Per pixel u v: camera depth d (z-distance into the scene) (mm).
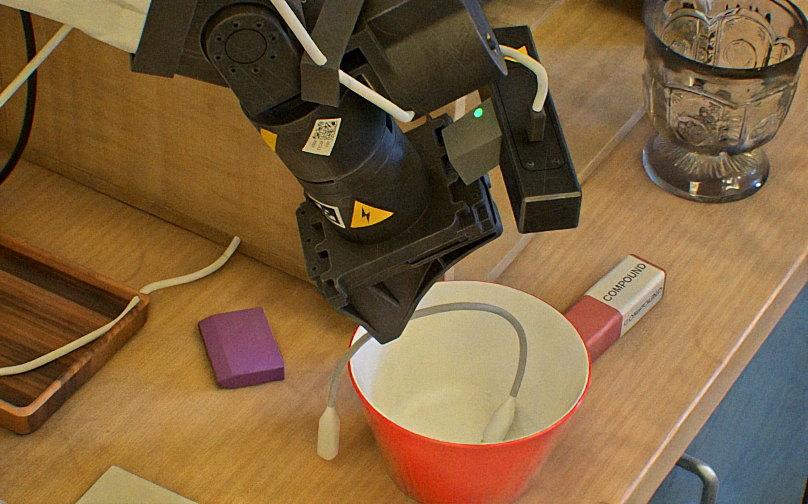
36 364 1317
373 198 1066
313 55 965
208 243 1424
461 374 1307
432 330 1292
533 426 1289
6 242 1390
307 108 1018
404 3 999
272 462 1273
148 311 1371
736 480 1659
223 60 978
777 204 1478
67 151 1455
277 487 1258
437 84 1018
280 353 1345
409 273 1142
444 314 1290
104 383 1319
